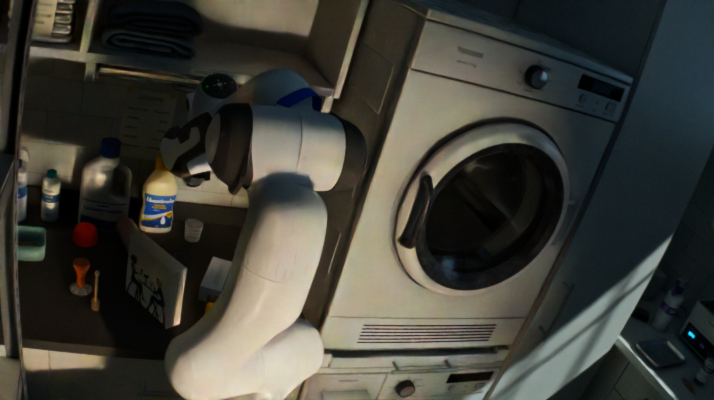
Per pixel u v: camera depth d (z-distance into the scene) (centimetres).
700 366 184.3
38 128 151.9
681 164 155.4
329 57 148.2
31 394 122.2
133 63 123.4
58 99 150.3
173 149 106.6
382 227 131.0
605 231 156.4
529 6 177.4
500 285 146.2
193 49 131.0
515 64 121.4
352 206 132.7
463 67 117.9
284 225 72.3
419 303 146.0
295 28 163.4
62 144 156.8
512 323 162.4
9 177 76.4
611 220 155.2
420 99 118.8
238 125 73.4
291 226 72.4
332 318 139.5
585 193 147.2
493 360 167.8
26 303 123.0
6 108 78.0
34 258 137.0
